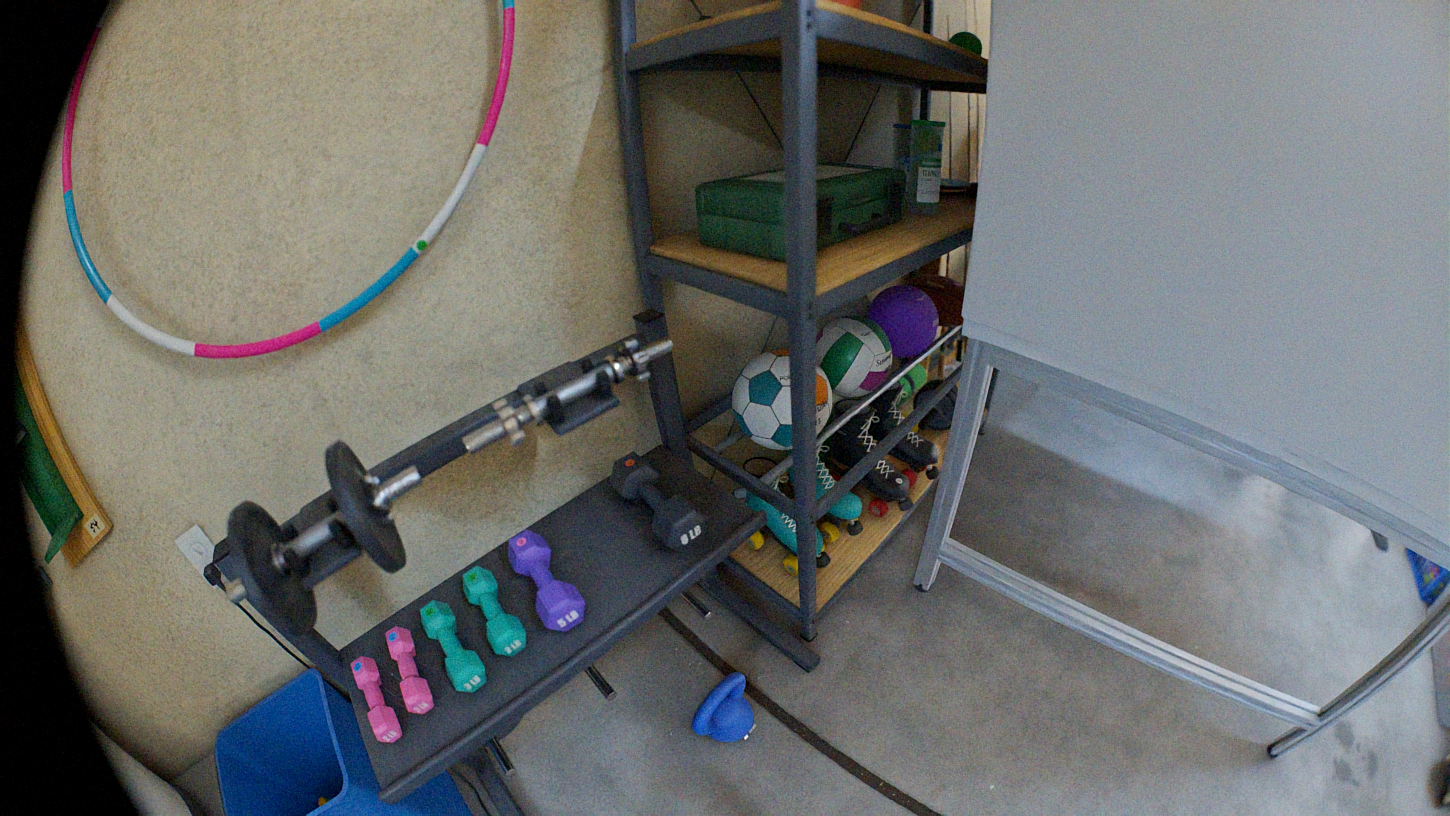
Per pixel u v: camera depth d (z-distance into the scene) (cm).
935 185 98.7
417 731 37.8
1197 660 74.3
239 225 27.1
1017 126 58.6
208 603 25.6
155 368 18.4
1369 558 98.1
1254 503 138.2
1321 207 34.0
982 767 80.2
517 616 57.6
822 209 70.1
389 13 32.9
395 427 56.4
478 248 60.2
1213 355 52.7
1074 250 61.6
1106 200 55.2
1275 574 108.4
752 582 116.9
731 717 83.9
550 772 74.3
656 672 101.7
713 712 78.5
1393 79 18.0
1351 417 38.6
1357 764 40.2
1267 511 133.3
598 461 94.2
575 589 59.9
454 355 62.4
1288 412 46.4
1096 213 57.0
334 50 29.2
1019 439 181.1
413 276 52.9
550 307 74.5
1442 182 17.7
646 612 60.3
